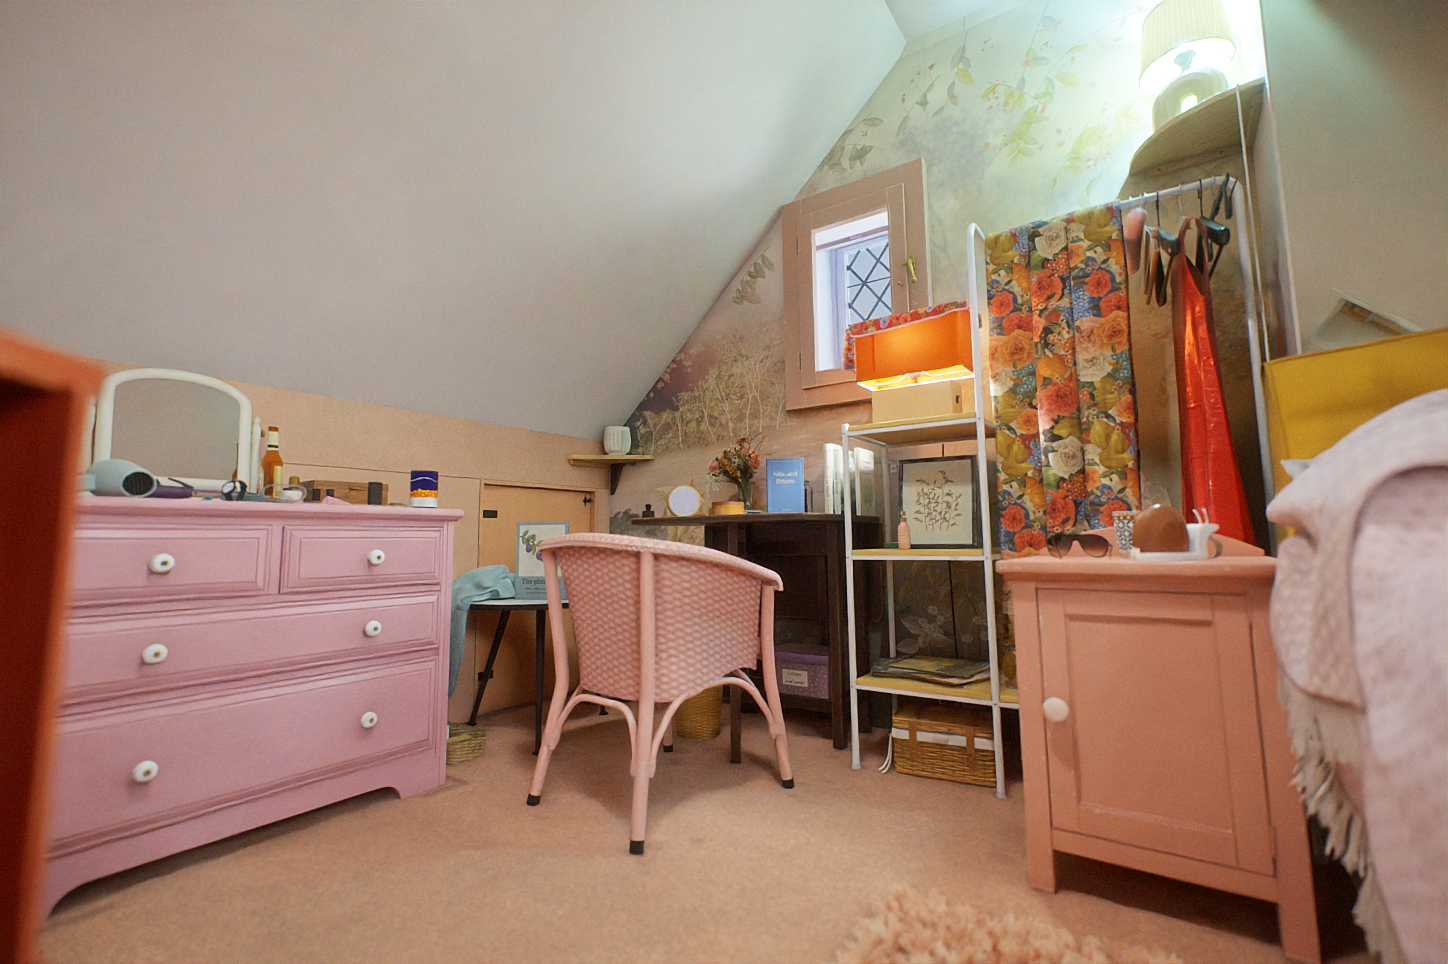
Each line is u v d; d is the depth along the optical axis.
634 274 2.510
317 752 1.547
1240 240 1.633
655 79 1.993
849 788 1.757
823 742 2.158
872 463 2.356
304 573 1.552
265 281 1.770
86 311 1.586
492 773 1.905
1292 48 1.546
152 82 1.365
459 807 1.662
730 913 1.175
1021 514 1.868
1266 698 1.071
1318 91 1.512
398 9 1.513
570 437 2.991
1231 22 1.860
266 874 1.335
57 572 0.365
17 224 1.403
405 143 1.724
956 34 2.370
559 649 1.730
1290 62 1.546
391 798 1.727
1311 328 1.484
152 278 1.616
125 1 1.263
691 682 1.591
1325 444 1.307
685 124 2.166
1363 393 1.302
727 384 2.825
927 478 2.008
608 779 1.846
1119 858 1.171
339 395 2.151
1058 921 1.138
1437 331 1.299
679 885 1.272
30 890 0.348
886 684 1.878
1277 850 1.047
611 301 2.541
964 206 2.300
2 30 1.202
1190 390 1.571
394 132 1.690
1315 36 1.523
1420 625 0.585
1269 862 1.053
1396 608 0.661
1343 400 1.317
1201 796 1.116
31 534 0.365
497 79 1.740
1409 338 1.319
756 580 1.738
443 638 1.851
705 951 1.067
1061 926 1.123
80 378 0.389
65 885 1.200
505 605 2.111
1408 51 1.430
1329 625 0.832
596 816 1.597
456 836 1.498
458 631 2.166
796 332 2.596
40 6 1.207
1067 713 1.208
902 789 1.745
